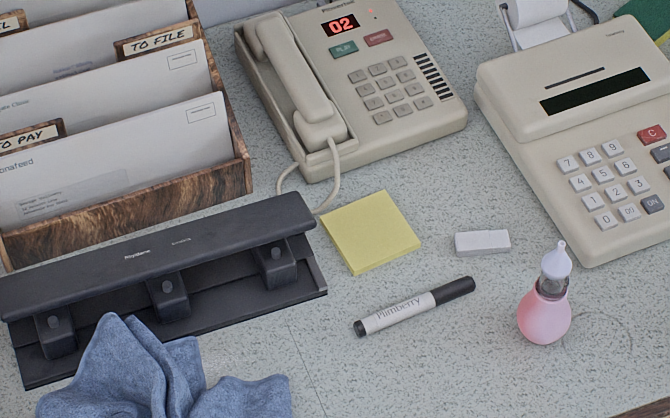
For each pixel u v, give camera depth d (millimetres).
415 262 1318
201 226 1250
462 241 1318
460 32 1503
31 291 1200
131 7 1319
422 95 1401
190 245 1227
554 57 1397
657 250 1326
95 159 1295
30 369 1237
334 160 1330
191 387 1229
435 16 1518
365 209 1346
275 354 1257
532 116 1349
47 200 1302
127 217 1317
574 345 1262
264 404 1204
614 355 1256
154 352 1203
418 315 1282
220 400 1205
